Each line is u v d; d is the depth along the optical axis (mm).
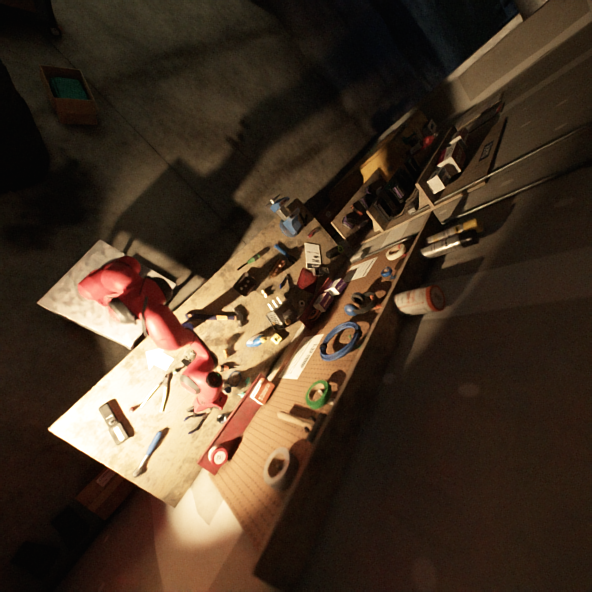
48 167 2011
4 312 1713
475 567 451
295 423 986
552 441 500
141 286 940
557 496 445
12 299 1746
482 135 2126
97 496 1600
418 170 2511
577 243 784
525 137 1580
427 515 551
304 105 3796
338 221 2339
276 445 1031
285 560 625
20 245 1827
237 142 3014
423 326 983
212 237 2596
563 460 472
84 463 1757
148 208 2334
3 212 1817
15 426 1629
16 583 1500
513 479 499
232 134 3001
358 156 4236
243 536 846
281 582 610
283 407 1198
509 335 719
